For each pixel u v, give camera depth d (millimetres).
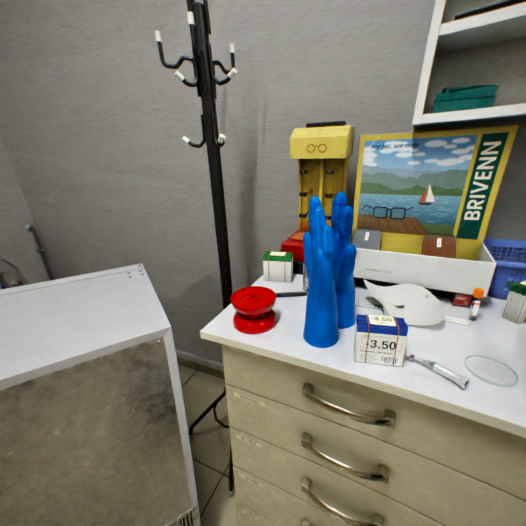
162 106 1227
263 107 1061
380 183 858
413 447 579
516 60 777
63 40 1311
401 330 532
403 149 807
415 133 785
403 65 864
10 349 625
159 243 1516
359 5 862
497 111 669
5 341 651
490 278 699
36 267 1920
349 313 666
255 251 1292
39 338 654
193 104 1168
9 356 605
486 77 804
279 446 744
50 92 1444
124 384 665
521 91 790
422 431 558
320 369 574
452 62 819
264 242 1257
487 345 617
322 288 556
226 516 1095
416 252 885
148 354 670
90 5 1204
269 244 1250
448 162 778
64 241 1832
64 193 1671
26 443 607
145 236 1539
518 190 860
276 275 899
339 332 662
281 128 1060
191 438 1352
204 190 1288
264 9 960
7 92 1554
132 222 1541
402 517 652
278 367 653
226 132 1152
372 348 555
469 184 777
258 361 672
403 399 550
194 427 1410
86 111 1399
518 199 867
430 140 777
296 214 1151
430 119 717
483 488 548
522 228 886
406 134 793
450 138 760
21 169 1737
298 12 925
